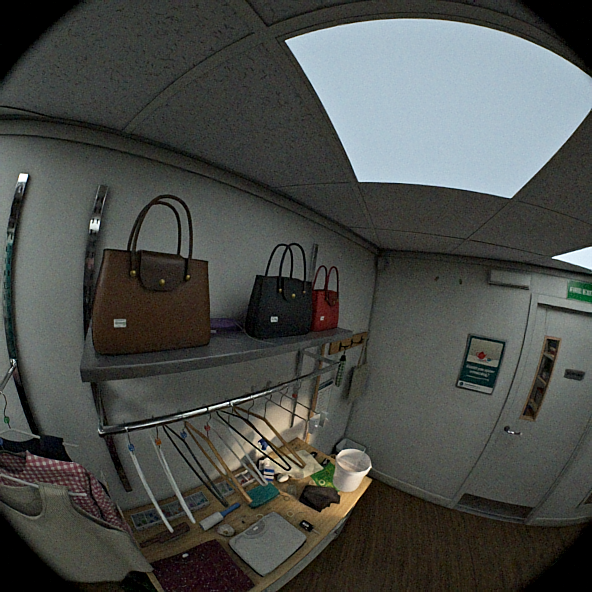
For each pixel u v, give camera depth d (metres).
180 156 0.560
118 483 0.464
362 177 0.656
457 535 0.798
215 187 0.696
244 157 0.608
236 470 0.937
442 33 0.111
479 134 0.289
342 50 0.199
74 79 0.133
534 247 0.736
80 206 0.374
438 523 0.997
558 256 0.681
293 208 0.994
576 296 0.741
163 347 0.429
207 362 0.464
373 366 1.873
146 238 0.553
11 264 0.230
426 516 1.112
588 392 0.579
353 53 0.202
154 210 0.553
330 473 0.998
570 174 0.211
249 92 0.321
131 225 0.508
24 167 0.197
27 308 0.286
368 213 1.007
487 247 1.027
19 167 0.183
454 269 1.440
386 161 0.526
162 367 0.381
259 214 0.868
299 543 0.515
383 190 0.729
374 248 1.765
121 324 0.346
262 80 0.287
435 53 0.153
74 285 0.400
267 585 0.317
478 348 1.279
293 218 1.021
